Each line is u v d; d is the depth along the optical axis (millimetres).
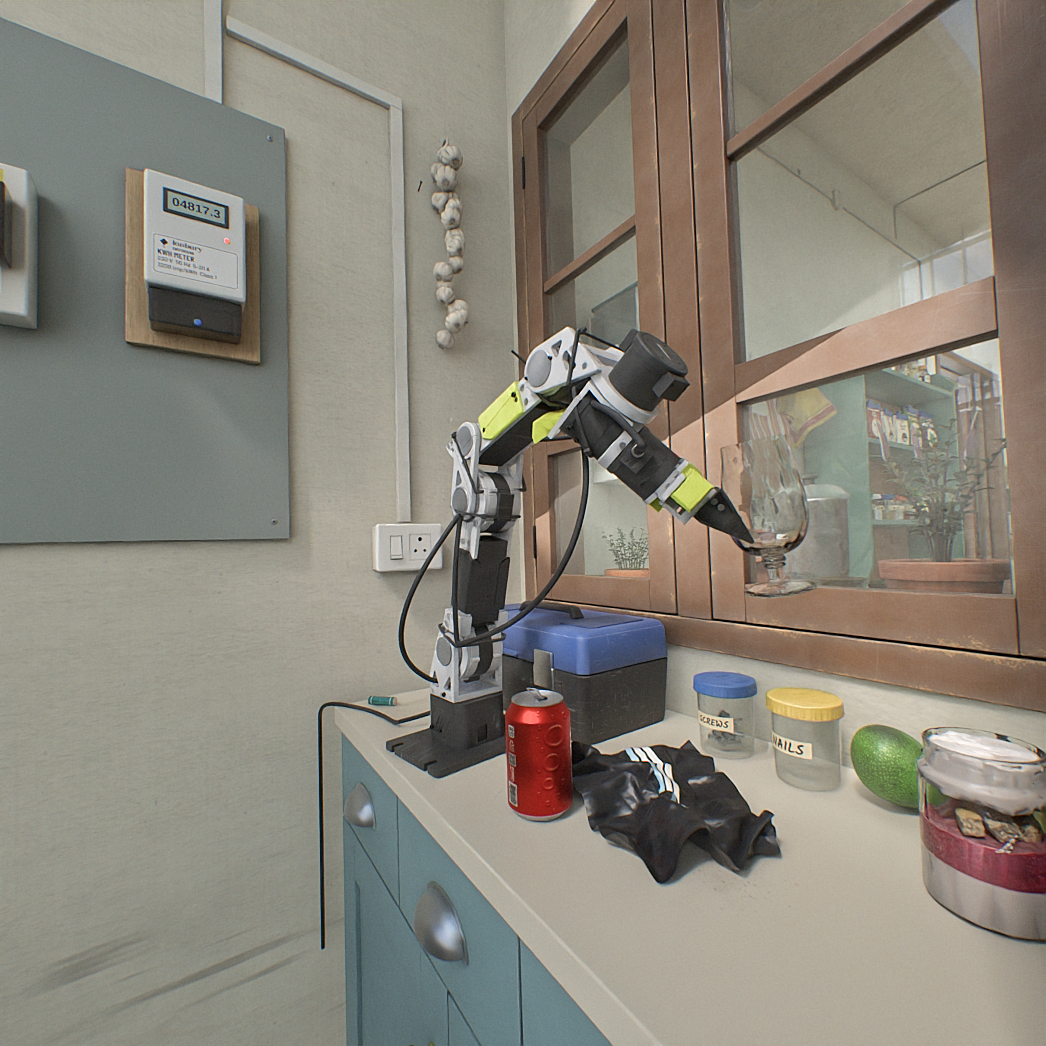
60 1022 705
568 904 373
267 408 872
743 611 684
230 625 841
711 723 618
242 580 853
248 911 835
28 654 705
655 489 479
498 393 1153
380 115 1030
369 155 1013
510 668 791
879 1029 271
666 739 679
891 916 352
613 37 899
